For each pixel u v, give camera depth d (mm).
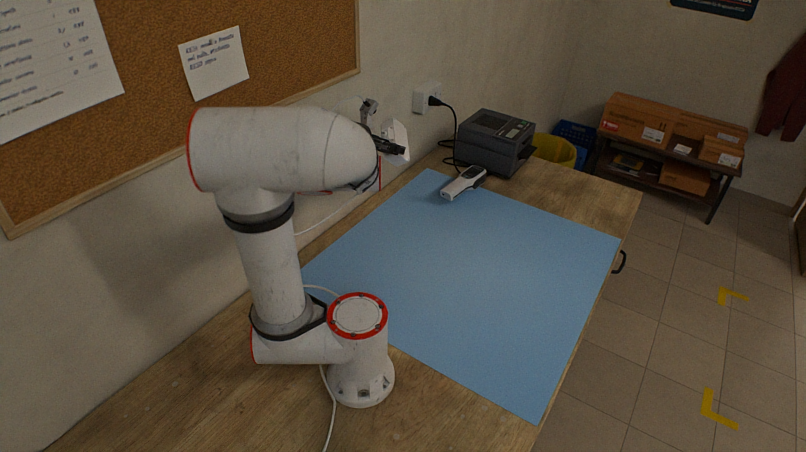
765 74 2644
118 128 753
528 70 2519
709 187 2959
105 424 878
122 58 715
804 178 2781
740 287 2398
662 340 2112
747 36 2605
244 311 1134
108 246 827
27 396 779
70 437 849
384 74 1380
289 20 981
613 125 2887
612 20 3019
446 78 1728
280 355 843
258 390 959
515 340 1079
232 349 1042
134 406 914
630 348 2076
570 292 1207
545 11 2409
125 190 818
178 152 865
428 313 1143
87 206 766
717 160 2636
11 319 713
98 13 657
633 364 2004
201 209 986
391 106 1479
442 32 1577
